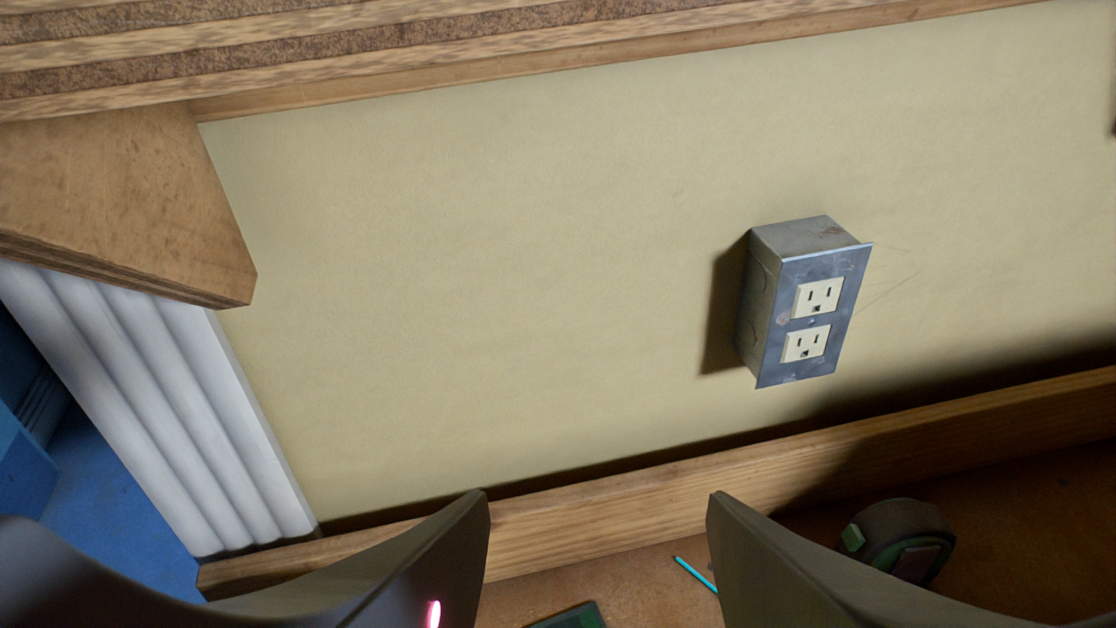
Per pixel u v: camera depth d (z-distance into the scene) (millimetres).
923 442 534
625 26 113
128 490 1768
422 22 106
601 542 525
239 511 460
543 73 313
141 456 410
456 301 409
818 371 453
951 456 558
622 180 381
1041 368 590
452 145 347
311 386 427
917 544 458
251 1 99
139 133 232
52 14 95
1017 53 384
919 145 410
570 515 493
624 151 370
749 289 439
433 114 334
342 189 349
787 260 384
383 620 77
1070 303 540
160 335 364
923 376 560
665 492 500
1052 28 378
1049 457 585
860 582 76
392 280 390
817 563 84
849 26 330
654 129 365
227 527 467
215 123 315
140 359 372
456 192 364
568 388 478
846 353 520
